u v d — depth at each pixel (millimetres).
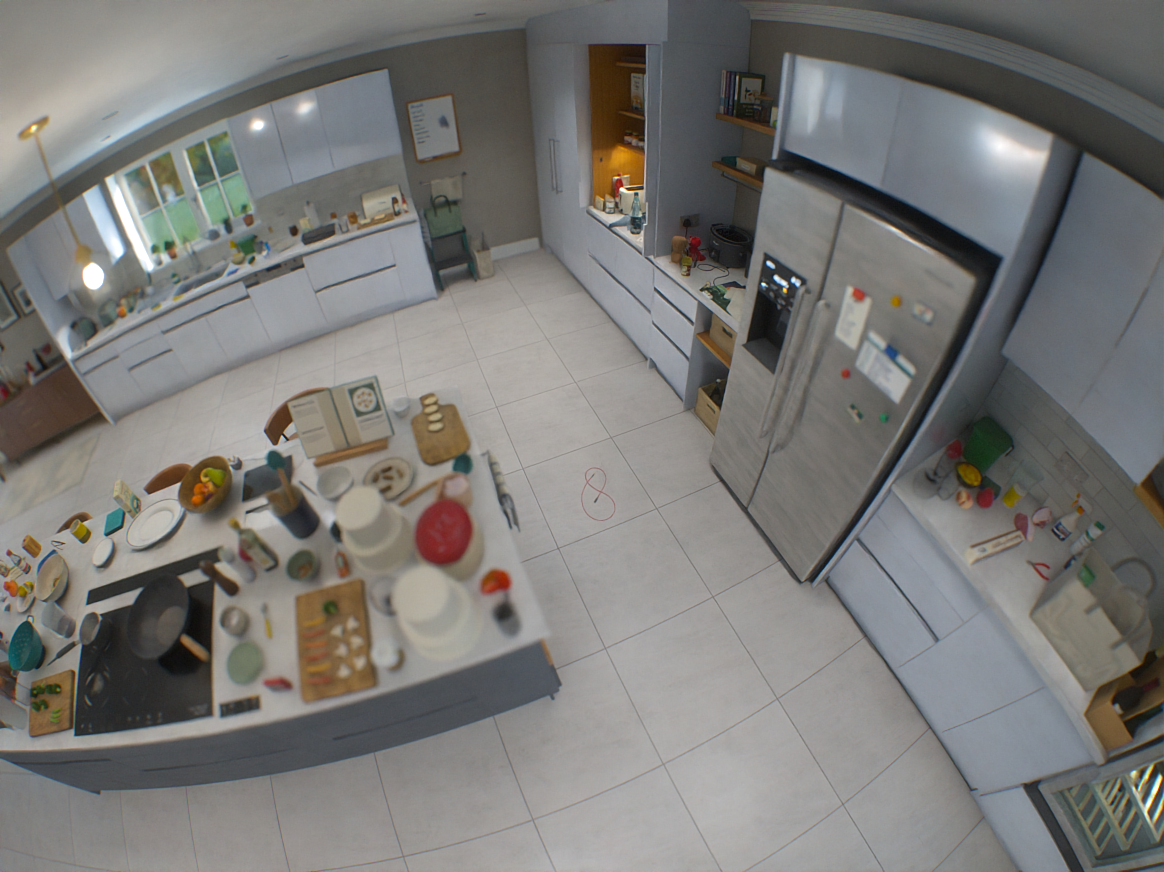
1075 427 1146
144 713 909
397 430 1796
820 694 1776
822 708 1728
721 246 2599
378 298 4034
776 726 1703
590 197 3433
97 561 1272
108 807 1099
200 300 3196
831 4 1304
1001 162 784
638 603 2188
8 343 2489
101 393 3086
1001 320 1072
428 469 1648
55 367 2754
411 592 1082
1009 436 1409
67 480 2781
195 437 3134
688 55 1968
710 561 2328
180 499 1435
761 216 1638
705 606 2153
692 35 1893
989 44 891
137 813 1150
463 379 3449
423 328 3987
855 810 1365
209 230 3362
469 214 4447
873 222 1177
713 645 2009
